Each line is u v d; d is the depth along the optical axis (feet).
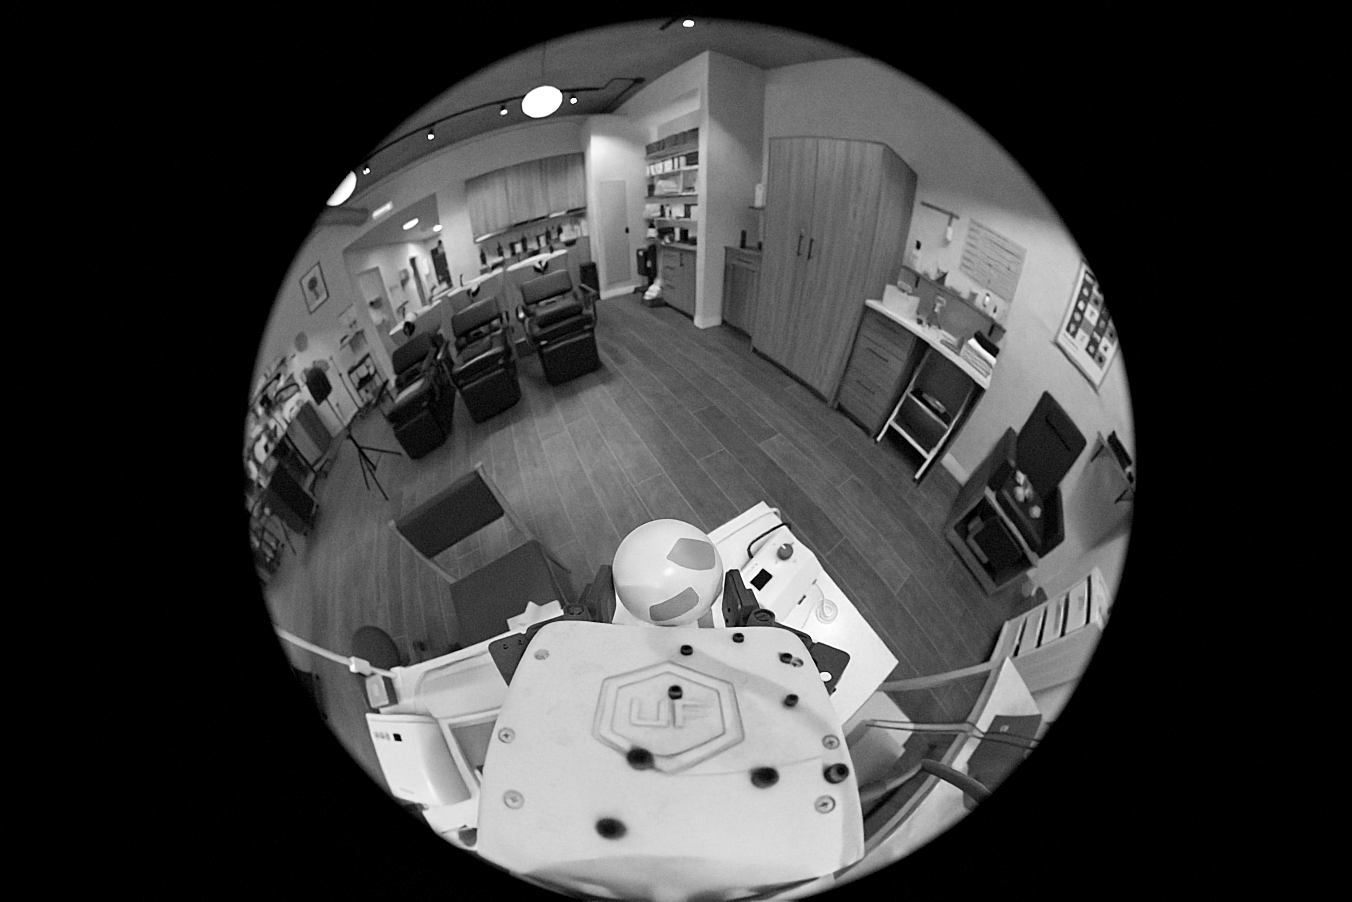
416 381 5.302
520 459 5.543
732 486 5.193
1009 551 2.652
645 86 3.267
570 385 7.163
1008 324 2.589
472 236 7.009
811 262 4.888
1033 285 1.542
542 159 5.688
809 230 4.388
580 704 0.180
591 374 7.459
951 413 4.935
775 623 0.406
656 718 0.179
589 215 8.879
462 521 2.170
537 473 5.317
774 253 5.550
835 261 4.386
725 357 7.987
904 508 4.811
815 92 1.986
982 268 2.487
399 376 5.022
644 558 0.468
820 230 4.179
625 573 0.472
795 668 0.240
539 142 5.143
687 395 6.810
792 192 4.003
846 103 1.816
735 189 5.797
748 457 5.622
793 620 1.501
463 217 6.024
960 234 2.477
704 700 0.204
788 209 4.410
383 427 6.560
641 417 6.314
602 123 4.904
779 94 2.635
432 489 4.938
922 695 2.416
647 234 10.320
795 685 0.215
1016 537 2.543
